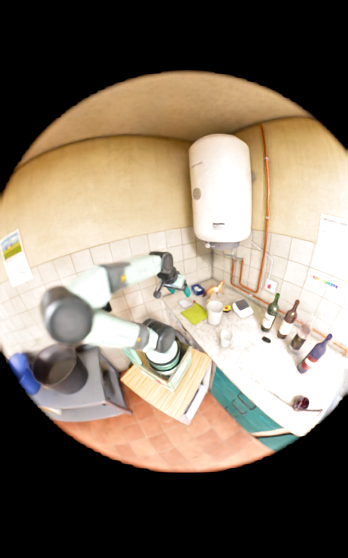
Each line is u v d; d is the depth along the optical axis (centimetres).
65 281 75.0
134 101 28.6
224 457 37.9
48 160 38.7
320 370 40.0
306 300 65.9
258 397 41.4
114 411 74.8
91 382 67.9
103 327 24.1
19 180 28.3
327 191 38.0
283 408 31.8
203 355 75.4
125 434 60.7
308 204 50.7
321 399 24.5
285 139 42.0
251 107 33.1
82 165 55.7
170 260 44.6
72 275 77.1
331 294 50.1
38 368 47.9
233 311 99.8
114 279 26.2
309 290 63.2
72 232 69.1
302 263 64.4
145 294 115.6
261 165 64.6
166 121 53.4
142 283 110.6
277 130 41.9
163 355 45.4
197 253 130.8
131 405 93.2
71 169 52.6
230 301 111.3
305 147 35.3
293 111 21.0
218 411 87.3
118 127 48.7
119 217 83.7
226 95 27.1
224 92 24.9
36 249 56.3
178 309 108.0
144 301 117.4
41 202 48.8
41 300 16.1
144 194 86.8
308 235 56.9
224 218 68.1
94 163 59.6
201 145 53.9
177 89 24.3
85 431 46.5
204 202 69.1
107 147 58.8
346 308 41.0
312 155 34.8
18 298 51.8
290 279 74.2
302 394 33.7
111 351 114.6
